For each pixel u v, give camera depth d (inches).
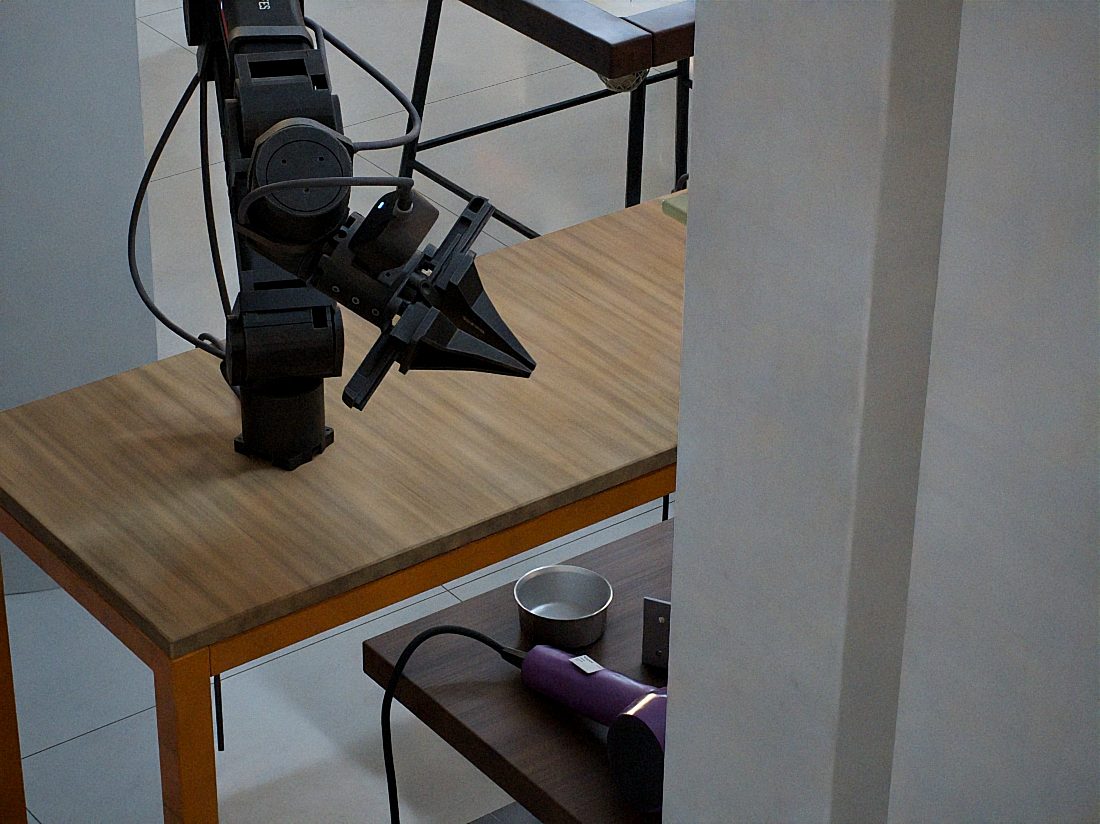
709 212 48.26
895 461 47.68
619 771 64.34
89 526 76.75
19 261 120.86
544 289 89.47
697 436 50.56
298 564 75.21
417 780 117.32
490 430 81.60
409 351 70.48
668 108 178.96
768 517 49.51
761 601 50.45
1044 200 43.72
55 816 114.91
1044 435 45.33
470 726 67.79
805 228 46.24
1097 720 46.34
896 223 45.11
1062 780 47.54
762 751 51.86
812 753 50.56
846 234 45.42
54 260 121.26
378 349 70.94
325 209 68.34
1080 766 47.04
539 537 79.11
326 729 120.37
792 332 47.36
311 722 120.80
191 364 84.85
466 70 183.98
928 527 48.46
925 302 46.40
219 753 118.79
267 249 70.64
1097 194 42.73
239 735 119.92
